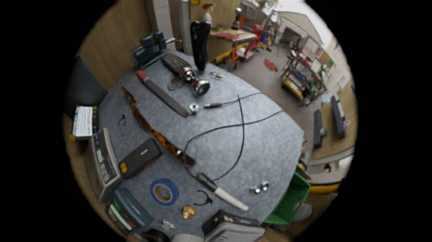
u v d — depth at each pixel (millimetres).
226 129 195
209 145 179
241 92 242
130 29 182
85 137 79
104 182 63
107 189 62
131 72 295
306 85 1048
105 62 183
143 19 191
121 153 151
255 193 118
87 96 119
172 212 108
